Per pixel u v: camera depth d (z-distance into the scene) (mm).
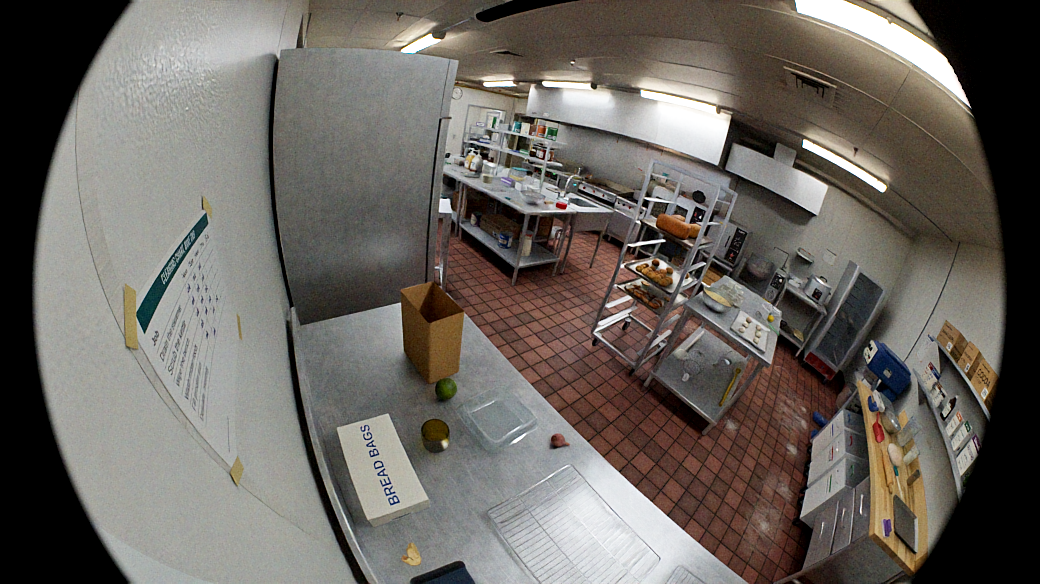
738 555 1041
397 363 1003
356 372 919
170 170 133
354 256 1249
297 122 787
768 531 1143
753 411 2238
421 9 1763
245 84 344
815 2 304
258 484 220
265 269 681
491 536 570
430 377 940
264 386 421
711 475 1632
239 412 258
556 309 3193
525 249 3536
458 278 3355
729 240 3768
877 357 1344
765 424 2086
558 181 6175
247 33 249
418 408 866
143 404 73
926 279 1094
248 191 504
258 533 153
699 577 458
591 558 539
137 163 74
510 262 3377
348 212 1127
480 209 4422
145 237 101
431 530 552
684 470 1677
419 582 405
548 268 4022
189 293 184
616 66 2799
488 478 715
